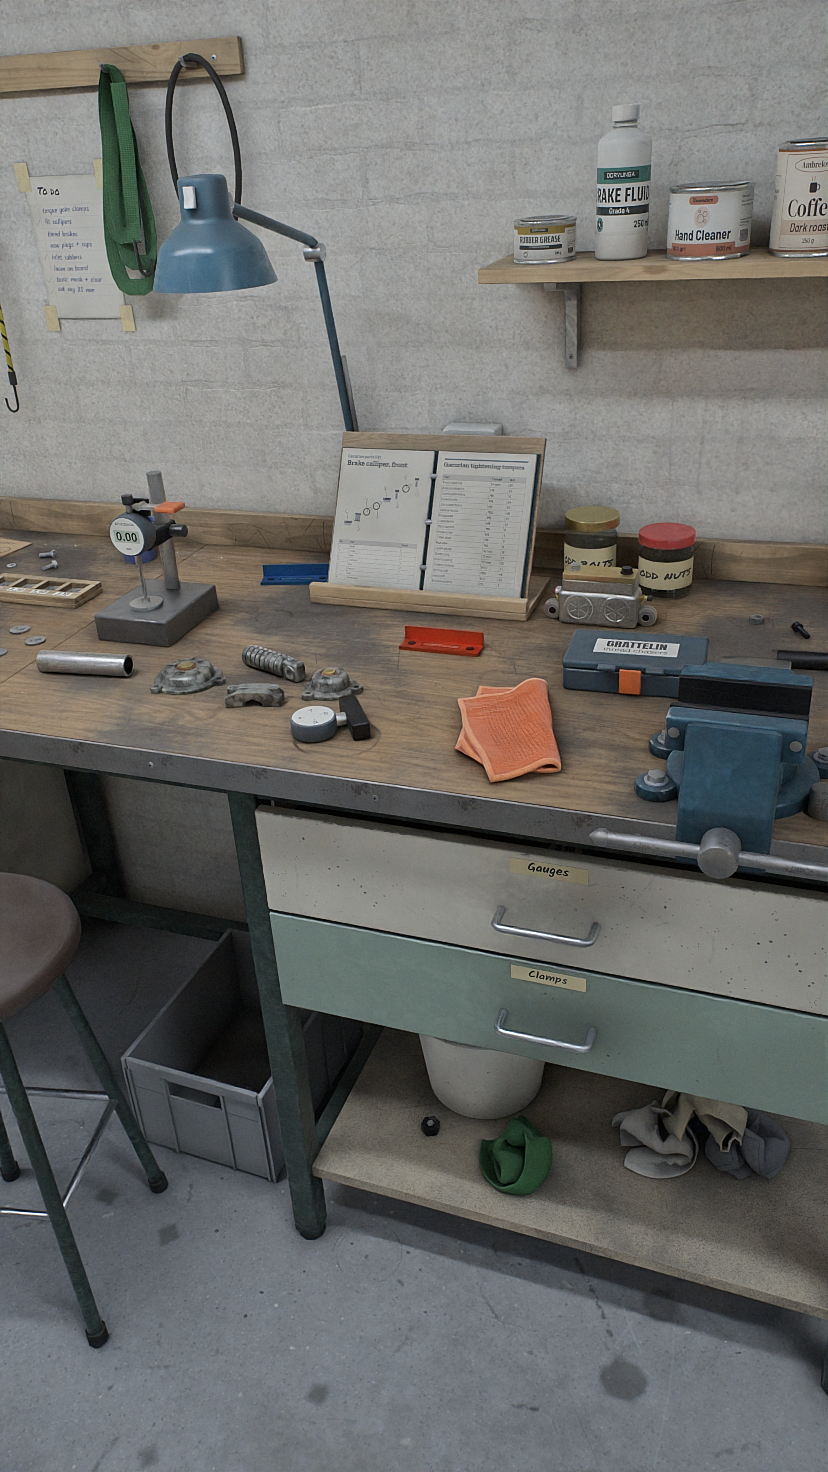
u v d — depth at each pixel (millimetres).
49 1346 1634
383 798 1232
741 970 1210
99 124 1705
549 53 1455
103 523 2031
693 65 1407
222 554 1921
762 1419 1487
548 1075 1816
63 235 1809
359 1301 1664
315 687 1417
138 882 2492
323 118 1588
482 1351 1587
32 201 1800
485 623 1593
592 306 1581
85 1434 1522
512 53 1469
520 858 1242
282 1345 1612
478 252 1600
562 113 1481
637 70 1430
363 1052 1912
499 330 1641
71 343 1901
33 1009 2265
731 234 1360
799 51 1364
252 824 1379
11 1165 1879
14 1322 1670
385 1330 1622
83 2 1629
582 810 1153
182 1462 1482
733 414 1584
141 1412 1542
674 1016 1273
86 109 1701
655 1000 1271
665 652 1375
